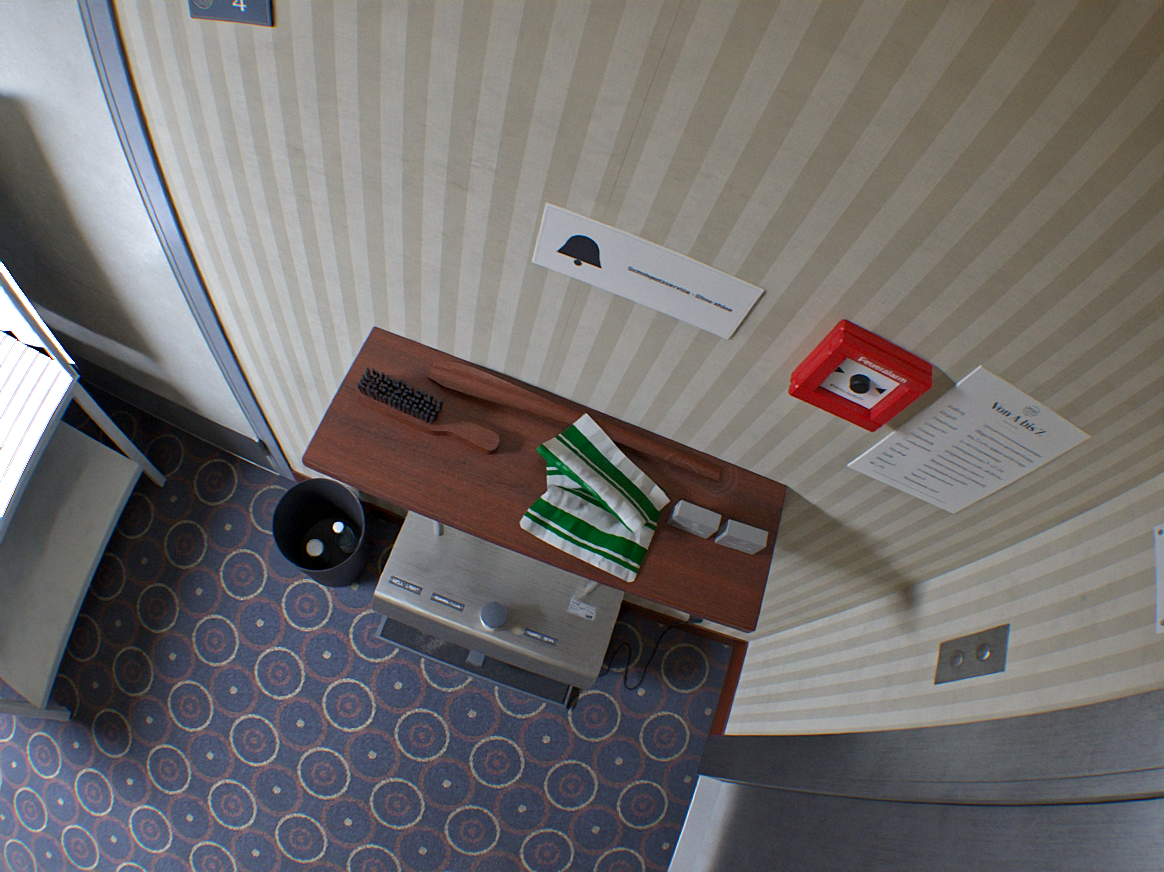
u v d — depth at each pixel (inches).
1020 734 28.21
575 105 20.72
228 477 73.45
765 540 35.65
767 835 54.90
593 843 65.41
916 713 39.40
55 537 56.79
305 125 24.55
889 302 23.89
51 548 56.18
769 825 55.58
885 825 39.69
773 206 21.99
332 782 62.43
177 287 40.66
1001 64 13.60
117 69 22.24
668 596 35.09
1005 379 24.75
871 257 22.31
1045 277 19.38
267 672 65.71
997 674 33.06
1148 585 23.47
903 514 37.83
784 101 18.01
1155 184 13.75
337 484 64.85
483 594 62.35
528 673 70.94
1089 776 21.71
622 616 77.17
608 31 17.67
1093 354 21.16
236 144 26.47
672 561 35.94
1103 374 21.73
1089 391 22.93
